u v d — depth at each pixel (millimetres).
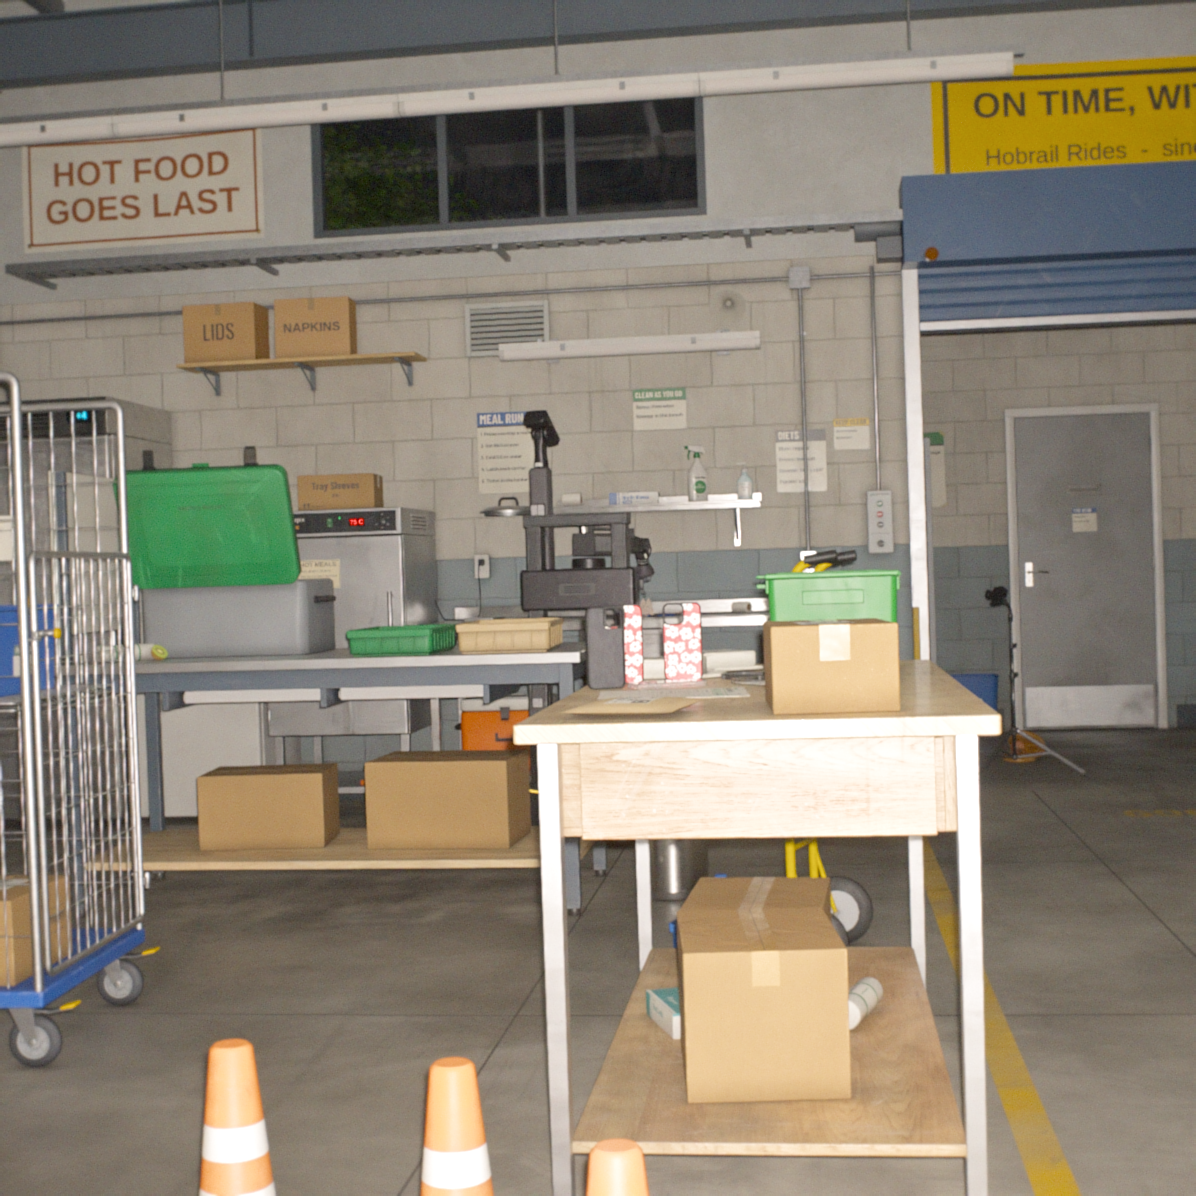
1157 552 10592
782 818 2634
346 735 7658
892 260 7898
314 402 8416
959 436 10751
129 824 7845
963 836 2564
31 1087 3731
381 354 8045
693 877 5657
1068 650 10689
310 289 8408
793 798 2631
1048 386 10673
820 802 2626
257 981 4676
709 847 6687
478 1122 2244
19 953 3909
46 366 8597
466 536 8329
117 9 8311
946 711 2618
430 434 8343
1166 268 7794
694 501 7976
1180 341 10562
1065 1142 3167
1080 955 4656
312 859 5594
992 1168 3046
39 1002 3818
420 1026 4155
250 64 8302
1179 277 7794
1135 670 10638
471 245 8055
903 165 8099
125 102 8600
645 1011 3473
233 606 5836
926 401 10774
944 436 10763
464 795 5706
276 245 8509
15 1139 3377
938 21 8064
